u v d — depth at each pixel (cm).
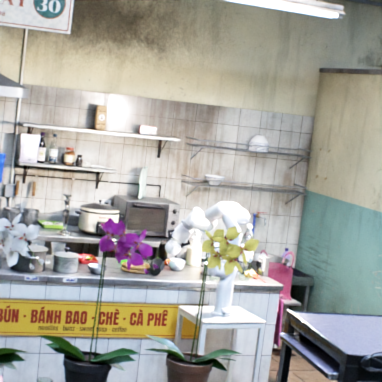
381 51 808.0
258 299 552.1
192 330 538.7
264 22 764.4
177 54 741.6
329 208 756.9
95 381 220.6
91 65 718.0
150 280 523.5
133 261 215.8
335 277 739.1
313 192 785.4
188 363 234.2
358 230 710.9
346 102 742.7
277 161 786.2
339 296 730.7
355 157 723.2
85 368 218.7
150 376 534.4
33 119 707.0
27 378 508.1
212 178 745.4
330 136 764.1
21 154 690.6
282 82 778.2
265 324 556.4
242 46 760.6
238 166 774.0
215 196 770.5
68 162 705.6
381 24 804.2
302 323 379.5
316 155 785.0
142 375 532.5
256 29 762.8
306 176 798.3
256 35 763.6
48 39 703.1
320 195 773.2
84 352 230.3
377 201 688.0
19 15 491.7
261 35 765.2
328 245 753.9
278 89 777.8
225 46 755.2
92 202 733.5
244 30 759.1
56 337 223.0
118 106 729.5
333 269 743.1
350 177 728.3
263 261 574.6
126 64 727.8
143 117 738.2
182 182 758.2
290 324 392.5
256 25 762.3
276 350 723.1
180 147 753.1
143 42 729.9
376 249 684.3
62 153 719.0
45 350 509.5
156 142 745.2
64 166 696.6
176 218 716.7
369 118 707.3
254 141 756.4
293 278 748.0
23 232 206.7
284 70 777.3
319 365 349.6
